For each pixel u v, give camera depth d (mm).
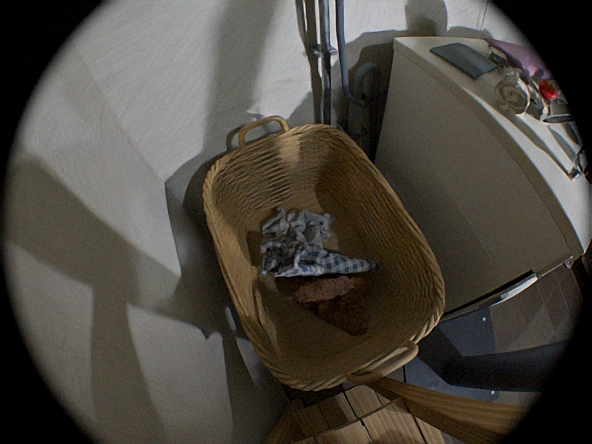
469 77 373
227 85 510
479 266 508
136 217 412
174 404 258
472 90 352
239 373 577
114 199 347
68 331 153
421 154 581
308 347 588
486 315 927
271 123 659
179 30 351
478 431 131
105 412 140
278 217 701
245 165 619
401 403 341
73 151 248
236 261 536
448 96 404
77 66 262
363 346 518
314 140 630
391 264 578
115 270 285
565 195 247
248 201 704
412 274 508
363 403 618
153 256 427
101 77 340
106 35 275
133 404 186
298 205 757
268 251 623
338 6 341
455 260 602
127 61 347
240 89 533
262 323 485
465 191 480
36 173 163
